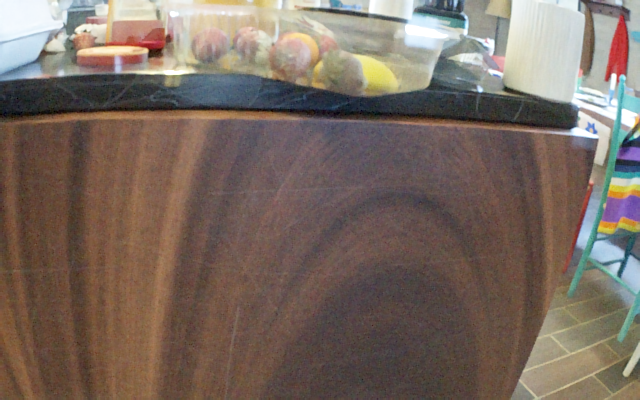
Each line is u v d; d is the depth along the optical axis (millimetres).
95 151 348
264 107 404
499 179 490
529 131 480
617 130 1640
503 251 533
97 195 361
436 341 553
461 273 522
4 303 362
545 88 488
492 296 556
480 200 491
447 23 640
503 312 577
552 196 529
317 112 423
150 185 374
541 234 546
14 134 318
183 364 449
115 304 401
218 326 445
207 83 380
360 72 339
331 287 470
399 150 436
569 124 527
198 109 391
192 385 462
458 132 450
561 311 1816
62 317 388
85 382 420
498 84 565
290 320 469
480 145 465
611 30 4359
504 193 499
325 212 435
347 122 409
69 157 342
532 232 539
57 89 339
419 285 507
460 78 555
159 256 399
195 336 441
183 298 421
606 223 1557
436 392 595
